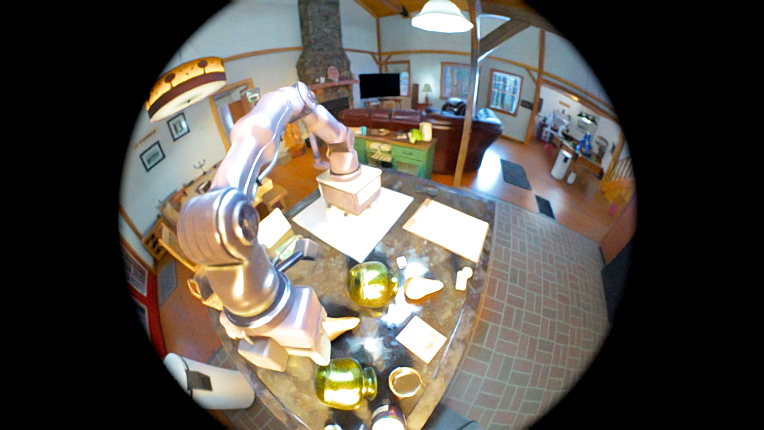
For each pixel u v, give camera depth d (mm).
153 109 404
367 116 2465
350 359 296
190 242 64
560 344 720
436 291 489
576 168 3447
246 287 89
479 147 2268
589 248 1338
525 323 998
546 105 4222
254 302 93
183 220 63
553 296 1086
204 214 67
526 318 1028
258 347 92
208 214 67
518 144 4394
